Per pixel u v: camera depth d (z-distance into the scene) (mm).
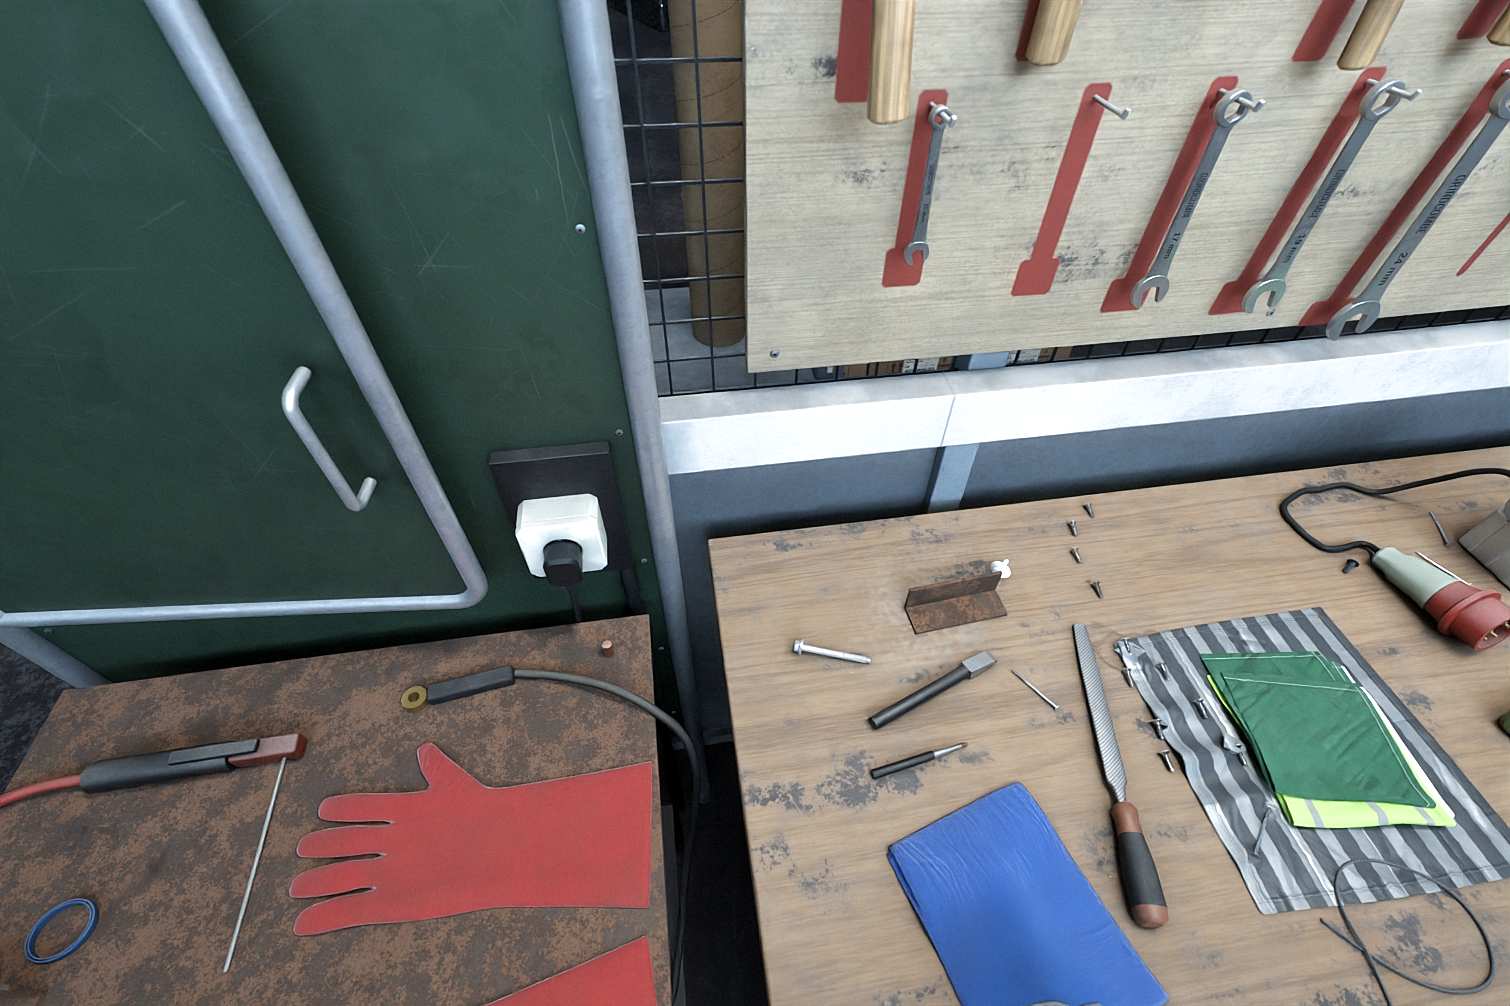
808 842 680
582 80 473
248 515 649
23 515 631
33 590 711
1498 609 807
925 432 856
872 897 650
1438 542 956
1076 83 604
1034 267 736
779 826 689
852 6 533
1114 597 881
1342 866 677
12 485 604
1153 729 766
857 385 824
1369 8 568
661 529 828
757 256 673
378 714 796
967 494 1070
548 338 628
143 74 387
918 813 701
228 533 666
